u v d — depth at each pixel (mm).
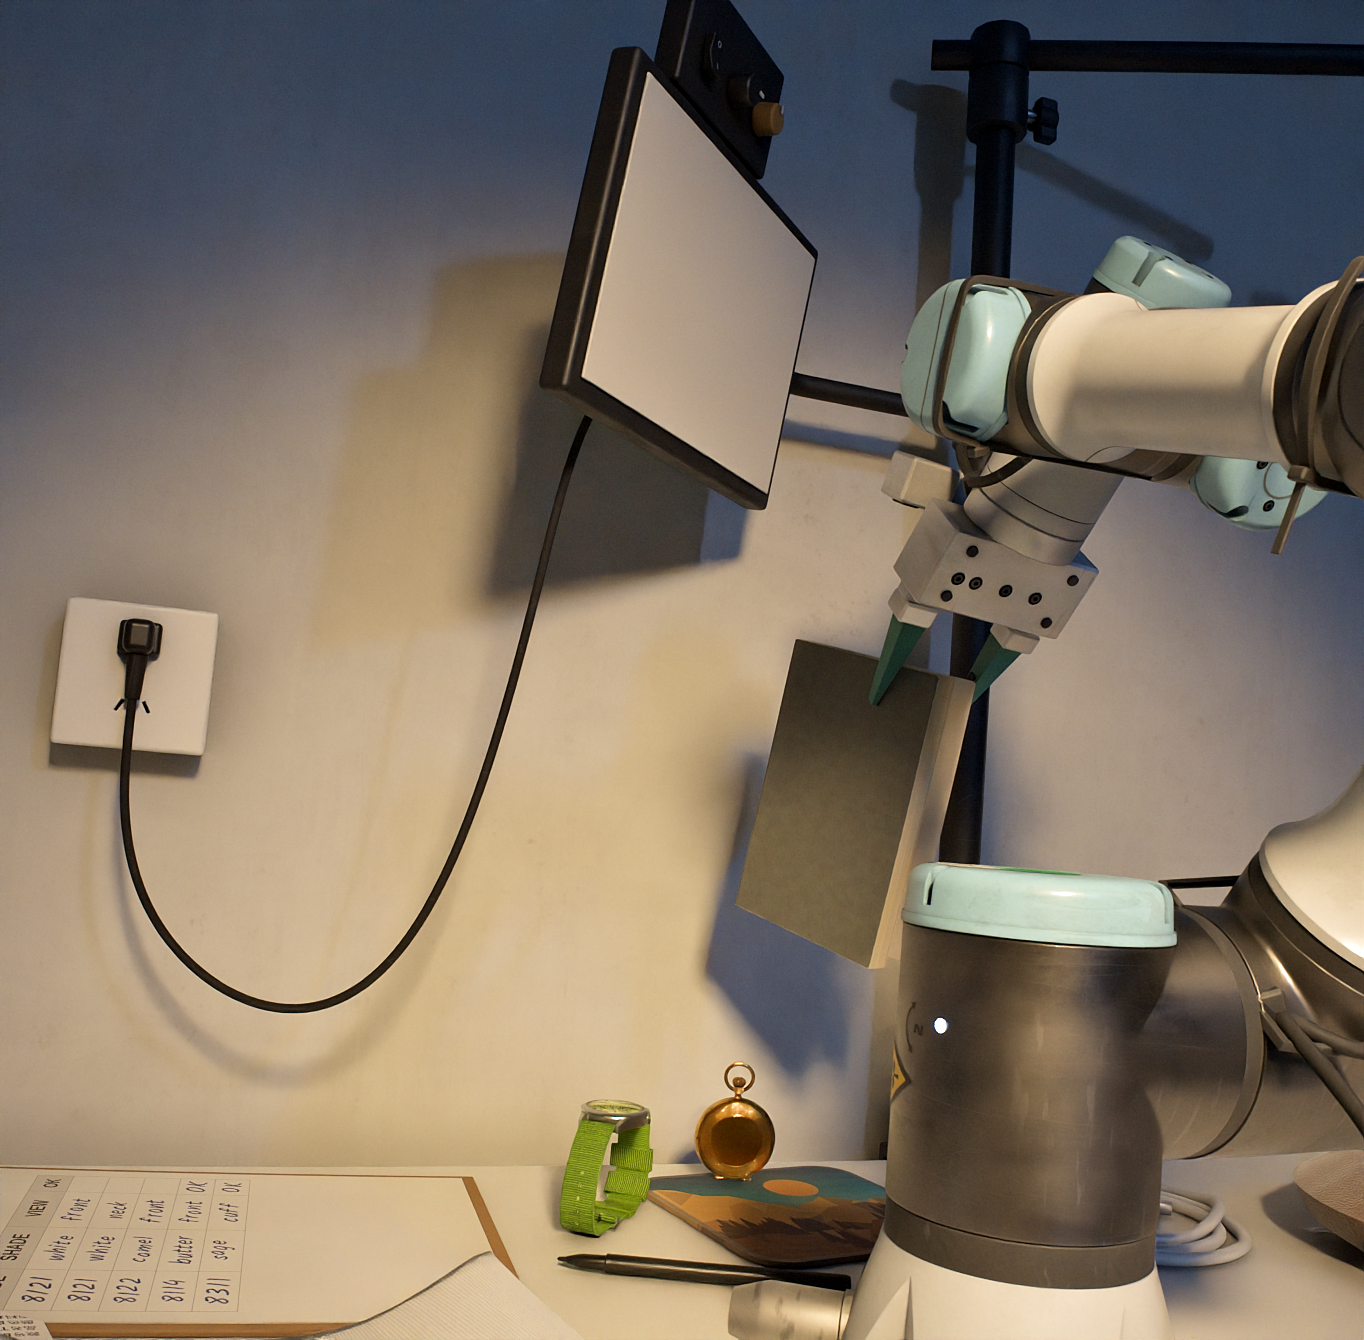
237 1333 527
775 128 762
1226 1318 633
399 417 869
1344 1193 730
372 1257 624
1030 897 415
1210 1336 608
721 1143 806
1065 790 1018
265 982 816
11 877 772
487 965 862
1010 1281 402
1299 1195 871
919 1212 423
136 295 819
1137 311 468
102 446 807
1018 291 510
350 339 862
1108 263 619
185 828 807
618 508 915
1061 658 1025
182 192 833
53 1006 775
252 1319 538
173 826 805
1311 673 1108
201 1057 800
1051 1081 406
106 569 803
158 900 799
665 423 731
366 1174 770
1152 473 552
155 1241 617
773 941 929
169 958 798
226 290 838
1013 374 496
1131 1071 411
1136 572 1055
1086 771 1026
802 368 969
